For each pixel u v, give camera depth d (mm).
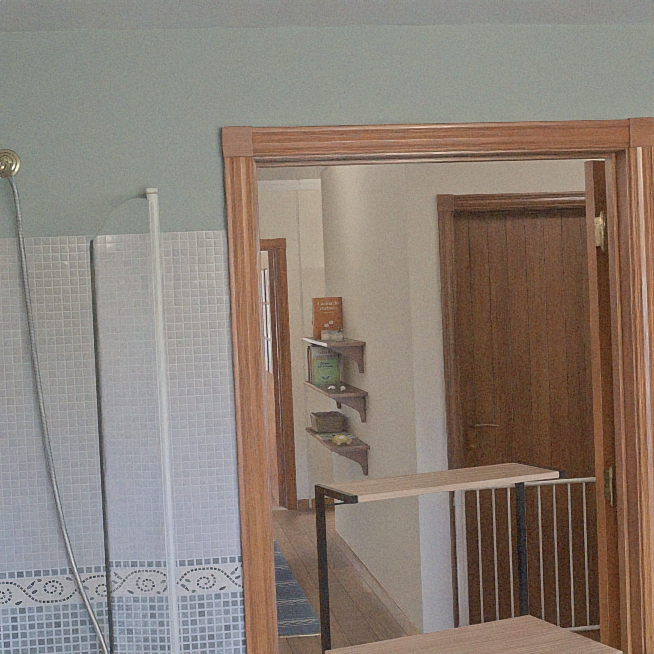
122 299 2437
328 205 7925
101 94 2998
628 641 3295
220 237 3041
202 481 3049
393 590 6344
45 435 2958
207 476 3050
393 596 6351
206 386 3045
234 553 3064
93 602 3017
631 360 3217
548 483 5673
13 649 2991
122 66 3004
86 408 3003
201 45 3031
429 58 3115
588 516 5877
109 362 2260
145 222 2802
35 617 2997
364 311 6806
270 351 9969
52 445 2994
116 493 2272
